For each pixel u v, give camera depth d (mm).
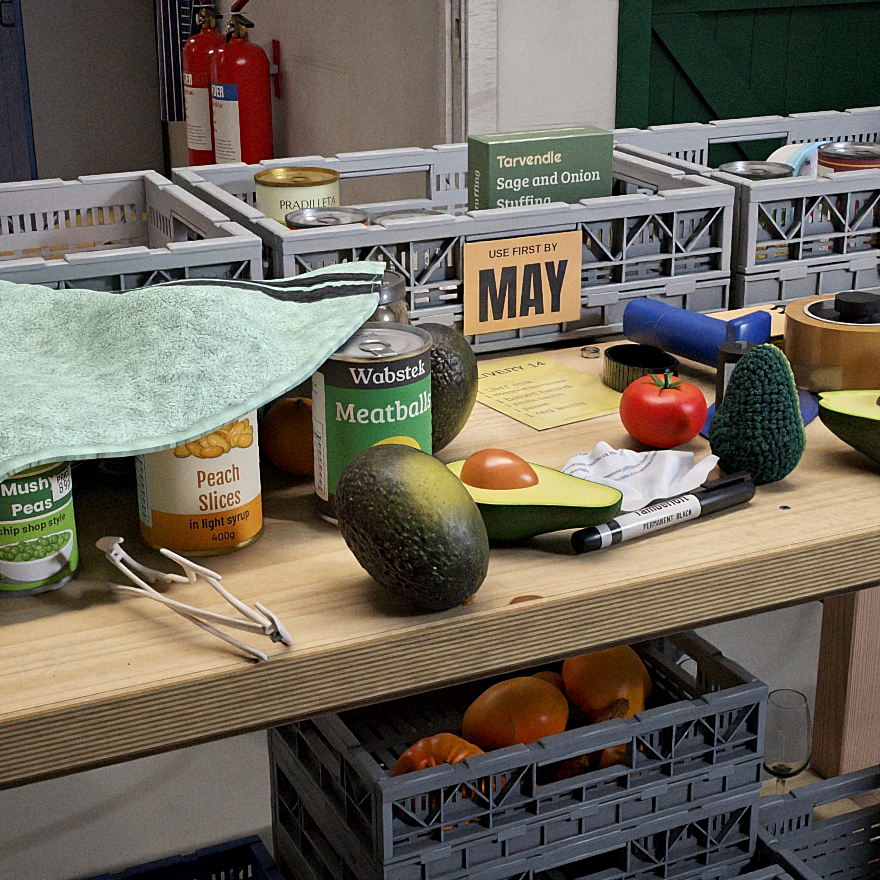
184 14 4370
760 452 998
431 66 3145
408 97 3271
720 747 1499
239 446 916
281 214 1359
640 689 1606
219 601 870
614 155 1470
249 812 2202
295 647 819
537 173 1287
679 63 3309
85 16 4792
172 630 838
